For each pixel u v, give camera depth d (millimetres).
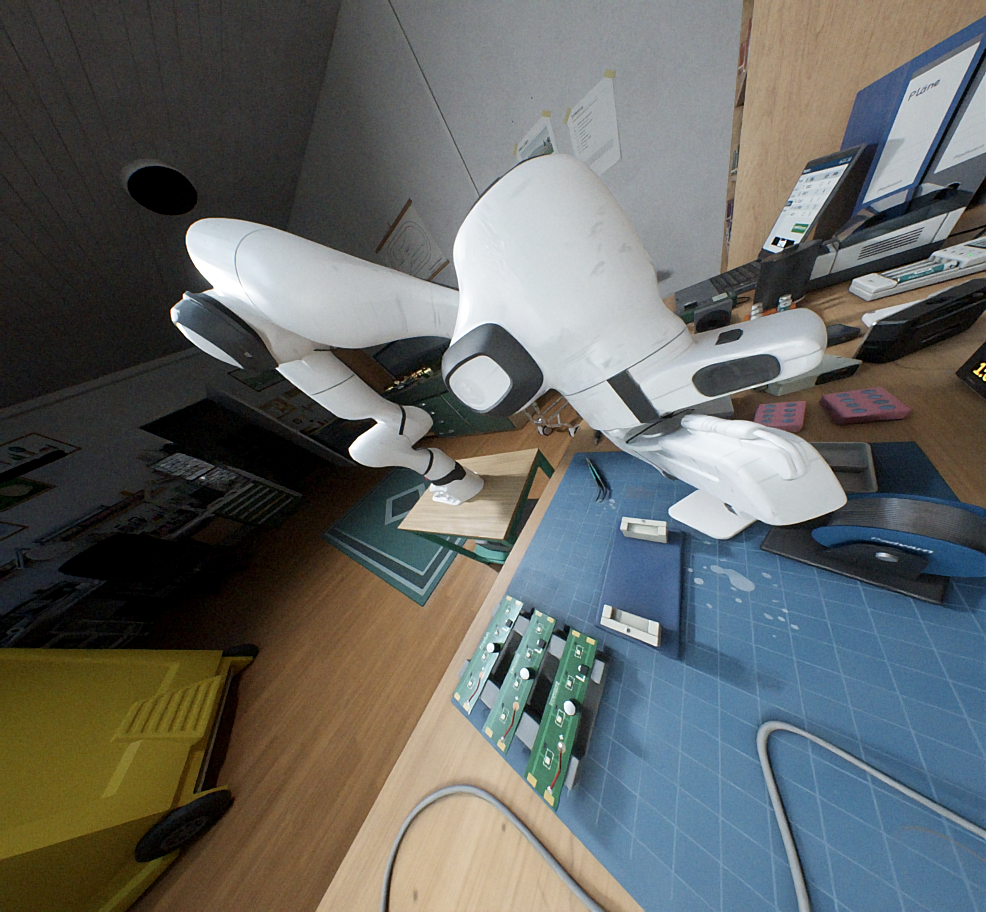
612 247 107
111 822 708
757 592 198
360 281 220
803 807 128
